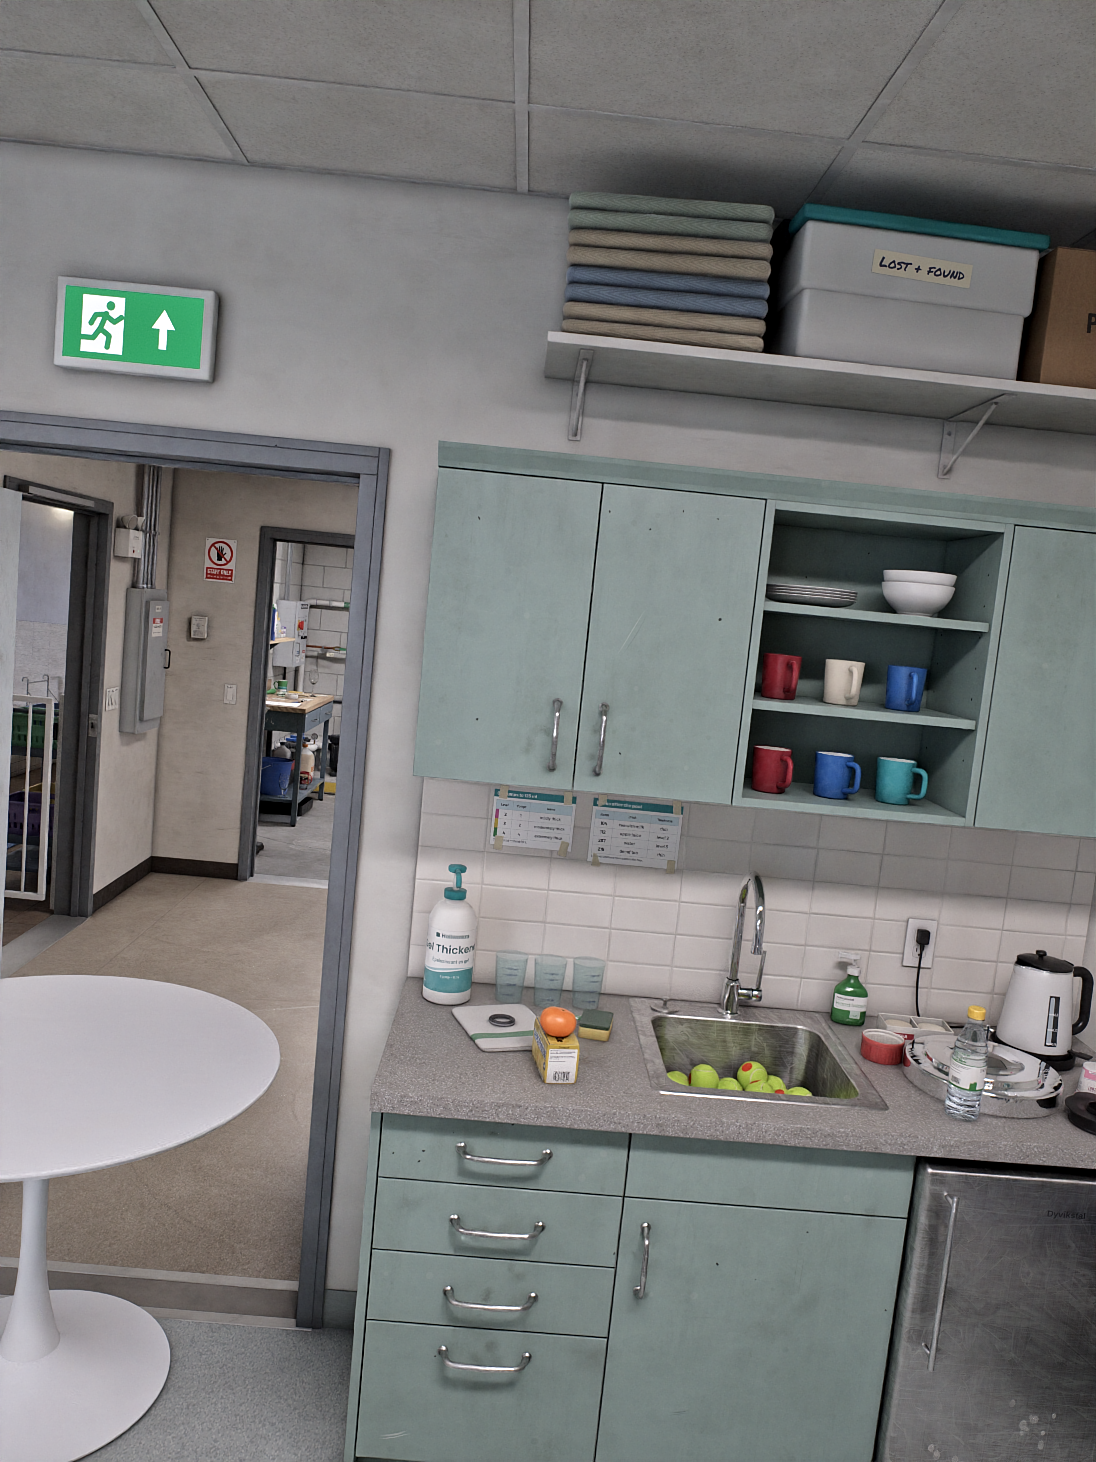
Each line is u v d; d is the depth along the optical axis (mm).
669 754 2206
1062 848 2575
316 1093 2601
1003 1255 2028
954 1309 2038
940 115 1859
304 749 9113
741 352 2116
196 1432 2303
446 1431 2087
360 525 2460
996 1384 2056
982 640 2231
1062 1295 2039
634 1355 2077
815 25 1621
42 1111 2093
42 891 5582
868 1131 1996
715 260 2103
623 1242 2052
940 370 2165
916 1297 2033
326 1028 2584
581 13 1651
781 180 2197
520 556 2158
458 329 2430
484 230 2408
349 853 2540
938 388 2179
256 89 2012
